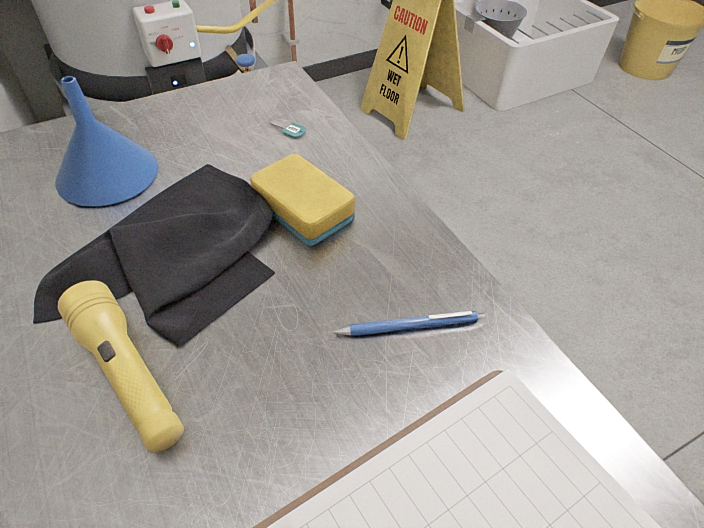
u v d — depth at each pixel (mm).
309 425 421
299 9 2206
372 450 406
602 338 1553
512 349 471
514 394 438
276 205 554
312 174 575
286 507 377
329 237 559
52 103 1989
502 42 2147
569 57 2295
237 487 389
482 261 1746
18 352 461
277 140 671
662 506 385
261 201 562
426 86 2422
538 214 1900
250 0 1645
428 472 394
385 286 517
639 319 1600
